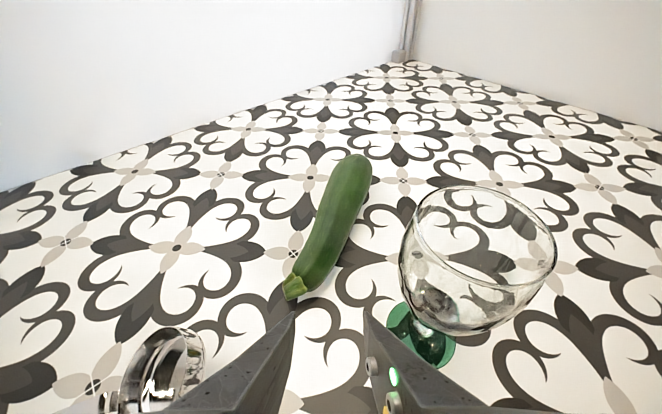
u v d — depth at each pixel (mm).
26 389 203
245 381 69
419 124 484
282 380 95
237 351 220
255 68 499
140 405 194
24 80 325
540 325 233
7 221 326
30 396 200
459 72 662
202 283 264
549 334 227
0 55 303
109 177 384
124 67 378
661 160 400
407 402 68
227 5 418
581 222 315
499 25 556
